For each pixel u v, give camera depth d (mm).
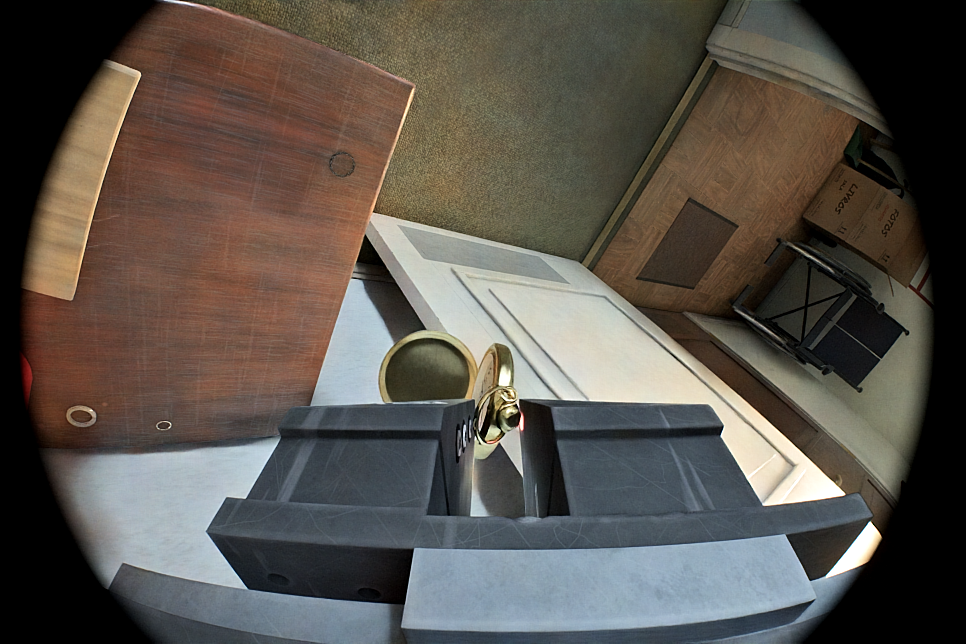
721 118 1323
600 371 730
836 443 1574
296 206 330
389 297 940
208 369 384
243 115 268
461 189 1008
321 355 447
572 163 1131
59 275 246
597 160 1170
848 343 2252
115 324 308
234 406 430
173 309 329
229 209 304
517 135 986
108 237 267
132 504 360
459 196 1018
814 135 1746
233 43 236
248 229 322
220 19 223
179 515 377
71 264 247
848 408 2320
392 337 812
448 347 182
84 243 246
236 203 304
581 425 57
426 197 973
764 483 663
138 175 254
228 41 234
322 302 404
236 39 235
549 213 1214
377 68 294
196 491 406
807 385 2242
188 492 401
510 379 140
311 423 59
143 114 233
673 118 1206
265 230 330
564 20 844
